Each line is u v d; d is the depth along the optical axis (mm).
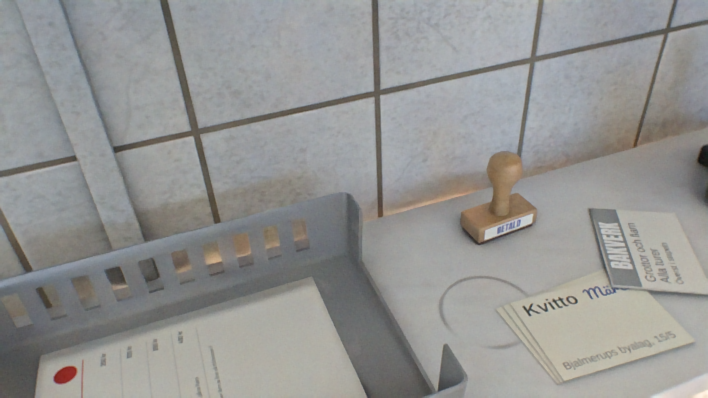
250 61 430
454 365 331
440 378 356
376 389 388
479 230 492
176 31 400
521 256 490
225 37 413
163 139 441
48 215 441
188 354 417
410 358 403
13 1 356
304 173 502
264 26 419
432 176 556
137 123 426
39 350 430
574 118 580
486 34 489
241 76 434
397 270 484
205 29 405
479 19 478
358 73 467
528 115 557
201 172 467
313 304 452
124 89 409
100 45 387
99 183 428
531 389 387
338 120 485
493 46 498
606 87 572
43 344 435
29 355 427
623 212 527
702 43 585
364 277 470
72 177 431
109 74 399
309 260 490
